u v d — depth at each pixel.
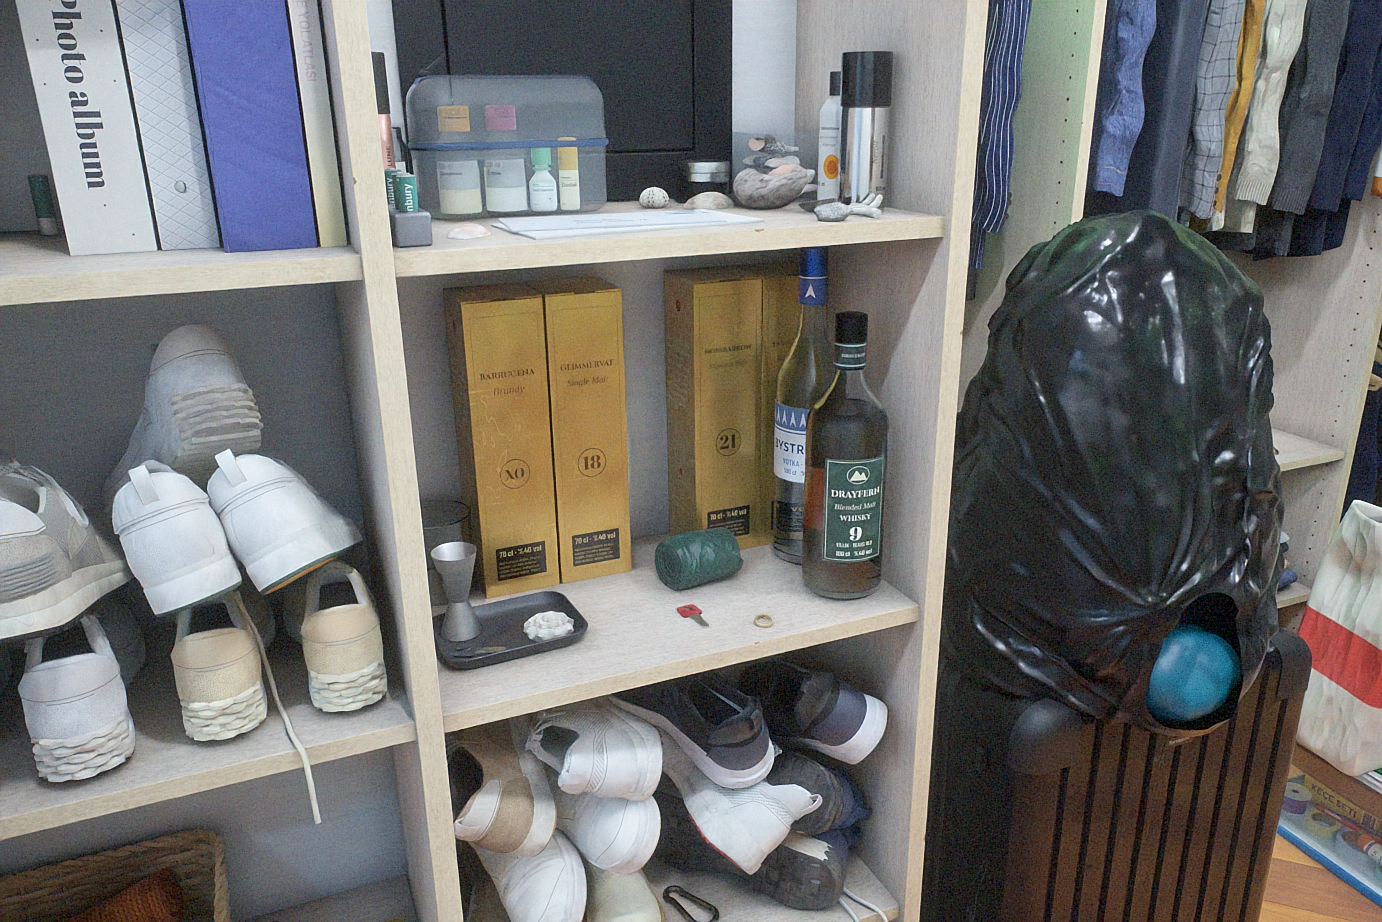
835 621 1.067
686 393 1.171
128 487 0.774
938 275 0.987
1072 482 1.176
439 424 1.136
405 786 1.113
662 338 1.211
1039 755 1.241
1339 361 2.137
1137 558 1.157
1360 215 2.057
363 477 1.047
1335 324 2.134
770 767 1.141
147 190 0.799
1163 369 1.166
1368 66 1.874
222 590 0.798
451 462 1.154
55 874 1.100
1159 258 1.196
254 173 0.780
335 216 0.811
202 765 0.850
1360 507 1.911
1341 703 1.934
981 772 1.310
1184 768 1.361
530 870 1.074
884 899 1.237
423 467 1.143
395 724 0.901
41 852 1.105
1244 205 1.942
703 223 0.919
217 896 1.050
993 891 1.334
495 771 1.041
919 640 1.107
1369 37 1.856
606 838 1.063
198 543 0.788
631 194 1.136
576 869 1.086
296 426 1.077
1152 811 1.362
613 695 1.212
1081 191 1.678
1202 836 1.424
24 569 0.736
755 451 1.203
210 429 0.835
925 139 0.976
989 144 1.633
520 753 1.092
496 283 1.114
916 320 1.030
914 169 0.998
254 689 0.881
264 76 0.764
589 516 1.143
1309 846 2.081
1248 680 1.204
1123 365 1.152
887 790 1.216
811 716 1.131
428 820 0.927
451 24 1.013
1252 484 1.208
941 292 0.987
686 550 1.120
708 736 1.106
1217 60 1.758
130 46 0.757
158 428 0.875
